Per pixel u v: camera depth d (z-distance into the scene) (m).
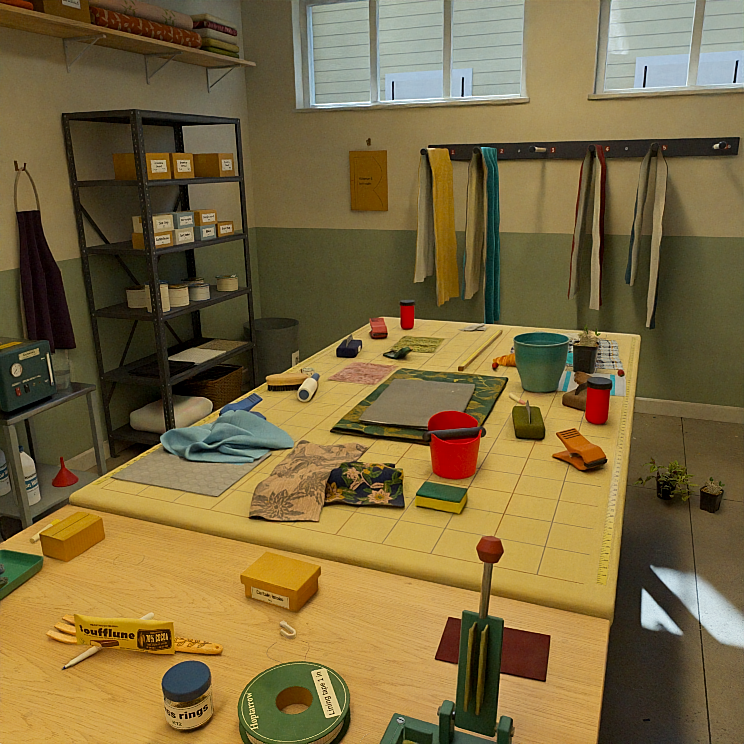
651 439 4.049
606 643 1.094
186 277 4.454
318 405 2.130
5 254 3.181
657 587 2.654
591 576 1.234
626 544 2.953
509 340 2.858
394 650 1.085
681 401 4.377
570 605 1.174
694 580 2.693
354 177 4.737
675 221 4.096
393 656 1.072
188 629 1.142
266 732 0.893
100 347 3.722
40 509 2.895
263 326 5.121
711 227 4.033
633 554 2.878
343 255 4.966
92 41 3.307
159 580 1.279
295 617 1.168
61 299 3.413
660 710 2.062
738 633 2.389
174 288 3.712
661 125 3.980
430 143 4.505
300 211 4.994
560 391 2.220
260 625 1.149
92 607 1.203
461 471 1.612
